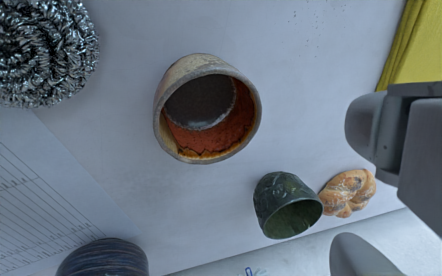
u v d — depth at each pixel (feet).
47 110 0.598
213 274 1.264
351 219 1.399
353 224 1.456
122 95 0.623
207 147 0.630
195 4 0.541
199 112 0.667
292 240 1.394
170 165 0.805
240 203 1.032
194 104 0.648
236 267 1.287
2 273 0.911
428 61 0.765
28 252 0.879
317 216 0.870
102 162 0.730
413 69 0.763
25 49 0.401
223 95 0.654
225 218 1.070
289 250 1.347
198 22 0.565
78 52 0.421
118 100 0.628
